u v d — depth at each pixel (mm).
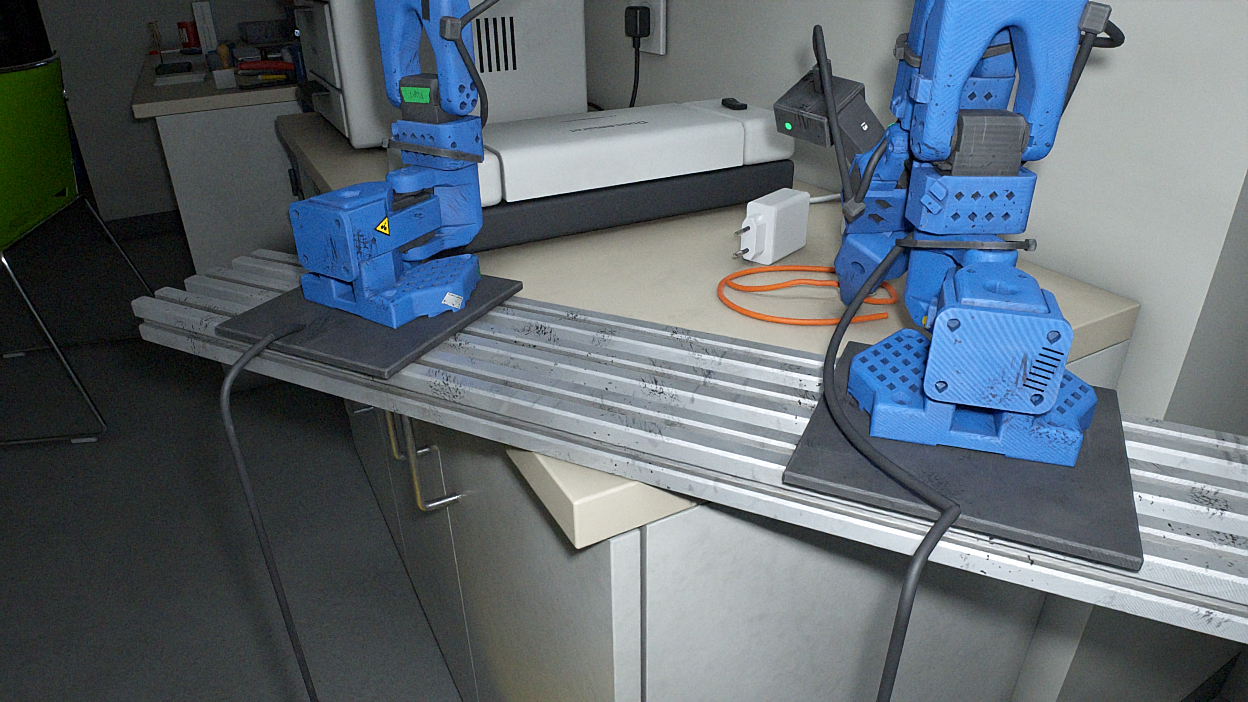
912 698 645
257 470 1661
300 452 1721
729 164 740
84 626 1261
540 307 493
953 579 590
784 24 836
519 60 1074
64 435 1753
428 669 1190
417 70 493
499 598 670
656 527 401
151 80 1894
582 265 643
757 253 625
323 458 1700
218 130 1707
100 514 1527
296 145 1110
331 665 1196
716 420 372
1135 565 274
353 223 433
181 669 1185
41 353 2179
